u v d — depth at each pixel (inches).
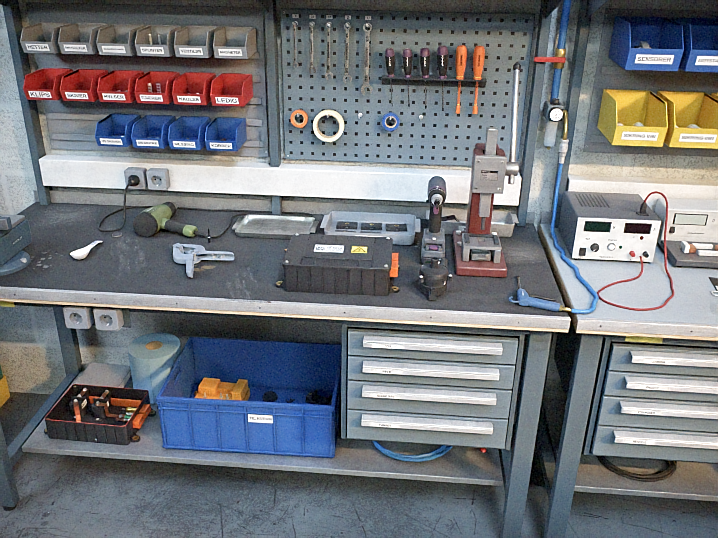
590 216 85.12
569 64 90.23
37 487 100.45
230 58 93.30
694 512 97.70
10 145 101.75
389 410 83.34
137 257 86.72
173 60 94.07
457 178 94.92
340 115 93.85
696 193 92.91
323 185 97.02
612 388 79.34
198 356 108.05
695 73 88.66
